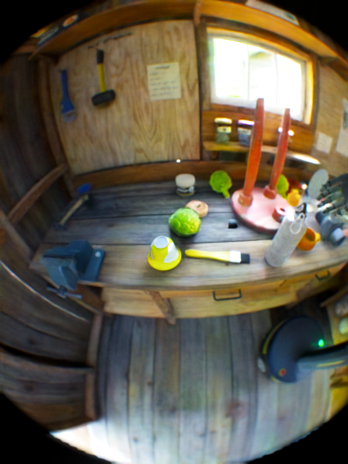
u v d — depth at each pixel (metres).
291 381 0.407
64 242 0.541
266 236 0.509
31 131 0.428
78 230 0.589
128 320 1.074
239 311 0.897
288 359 0.540
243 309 0.903
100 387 0.602
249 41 0.266
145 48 0.314
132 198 0.729
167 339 0.964
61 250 0.349
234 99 0.557
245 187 0.546
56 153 0.661
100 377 0.674
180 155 0.729
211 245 0.499
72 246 0.427
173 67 0.403
